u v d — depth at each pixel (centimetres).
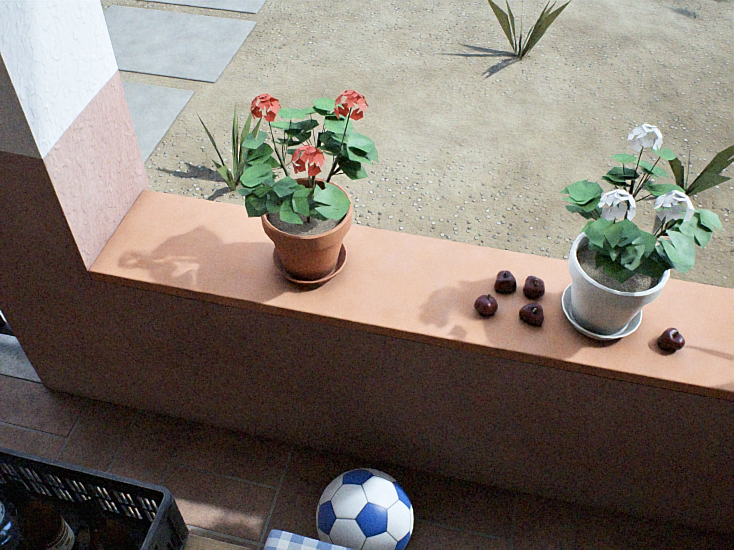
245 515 168.7
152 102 285.8
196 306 147.8
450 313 140.8
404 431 165.2
